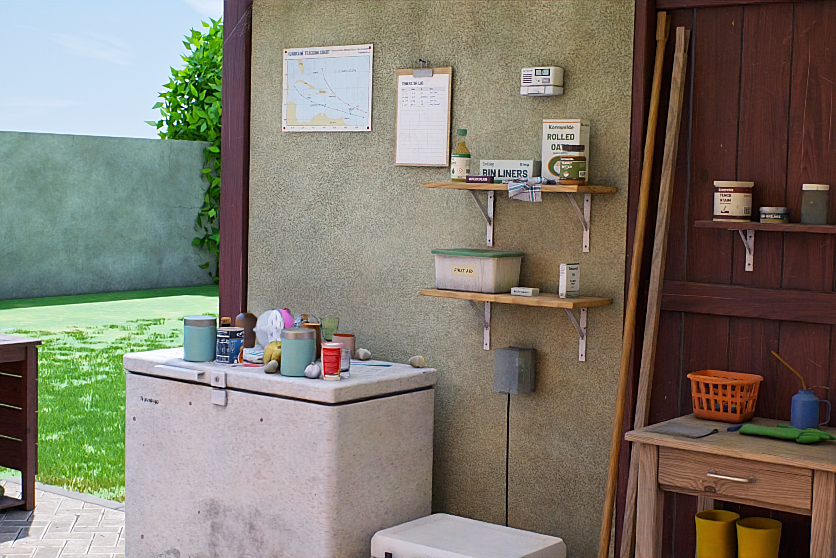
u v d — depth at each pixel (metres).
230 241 4.980
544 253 4.171
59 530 5.367
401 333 4.531
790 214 3.768
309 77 4.728
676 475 3.497
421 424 4.270
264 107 4.876
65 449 6.966
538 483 4.221
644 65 3.929
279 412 4.044
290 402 4.014
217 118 17.123
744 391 3.804
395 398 4.150
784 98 3.763
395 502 4.186
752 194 3.834
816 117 3.709
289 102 4.792
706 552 3.715
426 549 3.867
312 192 4.753
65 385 9.049
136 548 4.476
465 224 4.352
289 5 4.778
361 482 4.041
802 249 3.751
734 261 3.877
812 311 3.702
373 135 4.567
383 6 4.517
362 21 4.575
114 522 5.514
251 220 4.939
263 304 4.920
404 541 3.922
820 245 3.719
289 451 4.026
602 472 4.079
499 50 4.237
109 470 6.434
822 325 3.725
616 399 3.888
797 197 3.753
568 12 4.079
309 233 4.766
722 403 3.722
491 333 4.306
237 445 4.160
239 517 4.169
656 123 3.928
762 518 3.739
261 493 4.106
